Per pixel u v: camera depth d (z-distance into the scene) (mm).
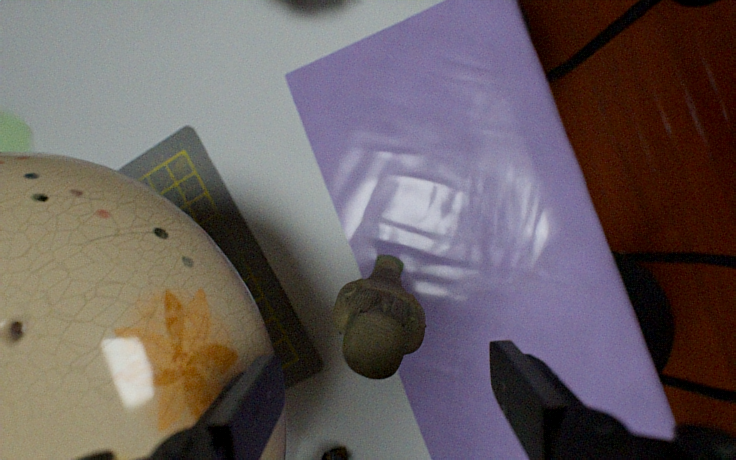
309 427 326
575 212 284
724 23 881
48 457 103
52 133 342
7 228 113
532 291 295
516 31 285
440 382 308
